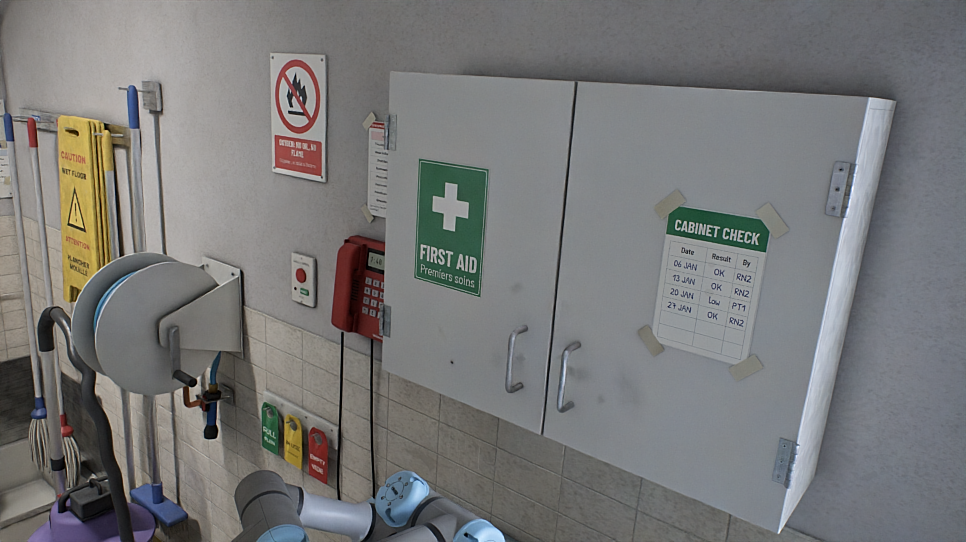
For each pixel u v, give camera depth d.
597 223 0.959
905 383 0.922
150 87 1.959
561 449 1.294
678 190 0.878
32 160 2.375
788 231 0.805
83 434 2.768
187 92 1.880
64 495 2.015
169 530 2.195
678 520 1.167
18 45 2.521
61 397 2.617
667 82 1.051
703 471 0.925
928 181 0.867
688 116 0.854
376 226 1.507
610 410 0.999
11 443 2.944
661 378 0.939
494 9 1.221
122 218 2.248
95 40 2.152
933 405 0.906
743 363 0.863
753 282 0.839
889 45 0.867
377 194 1.480
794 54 0.936
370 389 1.583
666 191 0.889
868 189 0.849
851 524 0.997
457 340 1.163
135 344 1.695
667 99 0.867
